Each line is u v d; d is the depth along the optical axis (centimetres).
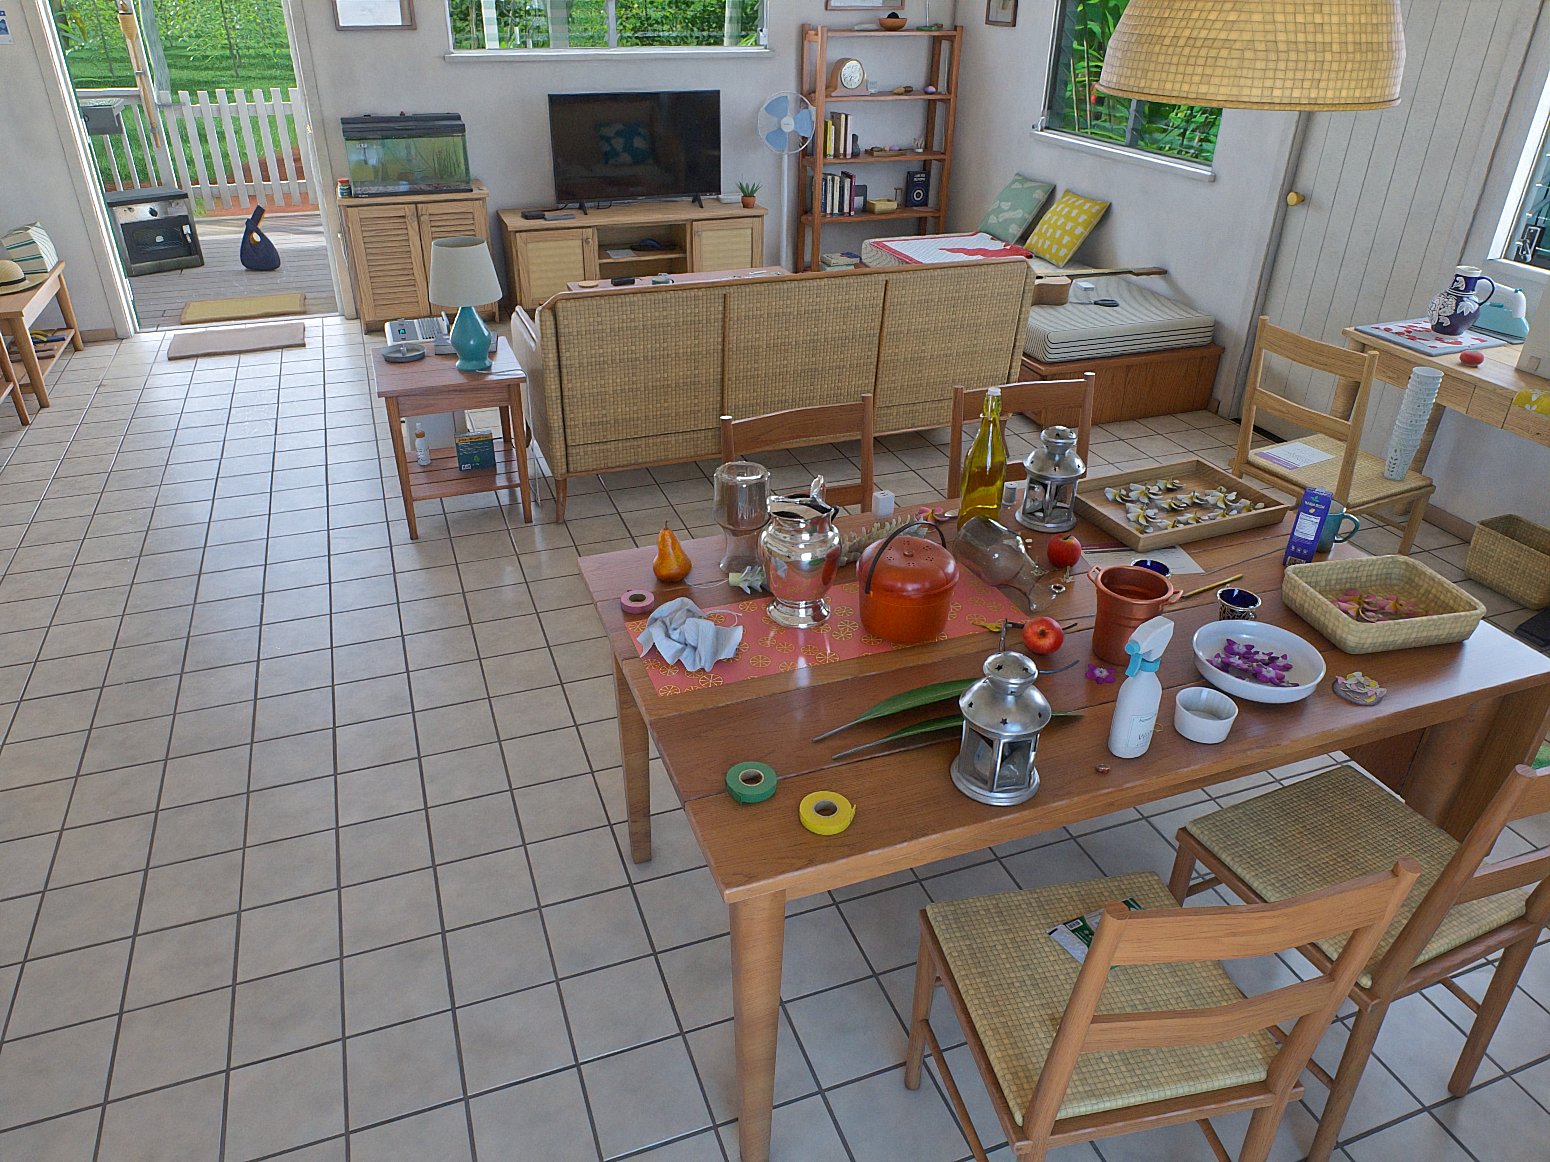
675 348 370.9
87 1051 199.6
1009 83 607.7
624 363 367.4
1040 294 489.4
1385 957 159.3
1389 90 146.8
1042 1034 153.2
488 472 390.4
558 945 223.0
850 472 433.3
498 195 607.7
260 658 313.2
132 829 250.9
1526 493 365.3
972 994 159.0
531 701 296.6
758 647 185.2
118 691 298.2
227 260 727.5
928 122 671.4
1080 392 268.3
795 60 629.1
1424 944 154.0
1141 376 477.7
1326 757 279.3
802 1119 189.9
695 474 429.8
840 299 382.6
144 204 676.9
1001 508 233.7
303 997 210.9
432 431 428.5
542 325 351.4
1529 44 339.9
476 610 337.8
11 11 495.8
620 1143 185.5
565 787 265.8
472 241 357.7
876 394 409.2
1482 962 221.6
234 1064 197.7
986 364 420.4
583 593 347.7
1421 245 391.2
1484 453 377.2
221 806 258.2
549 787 265.7
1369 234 410.8
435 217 566.2
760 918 149.3
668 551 201.4
